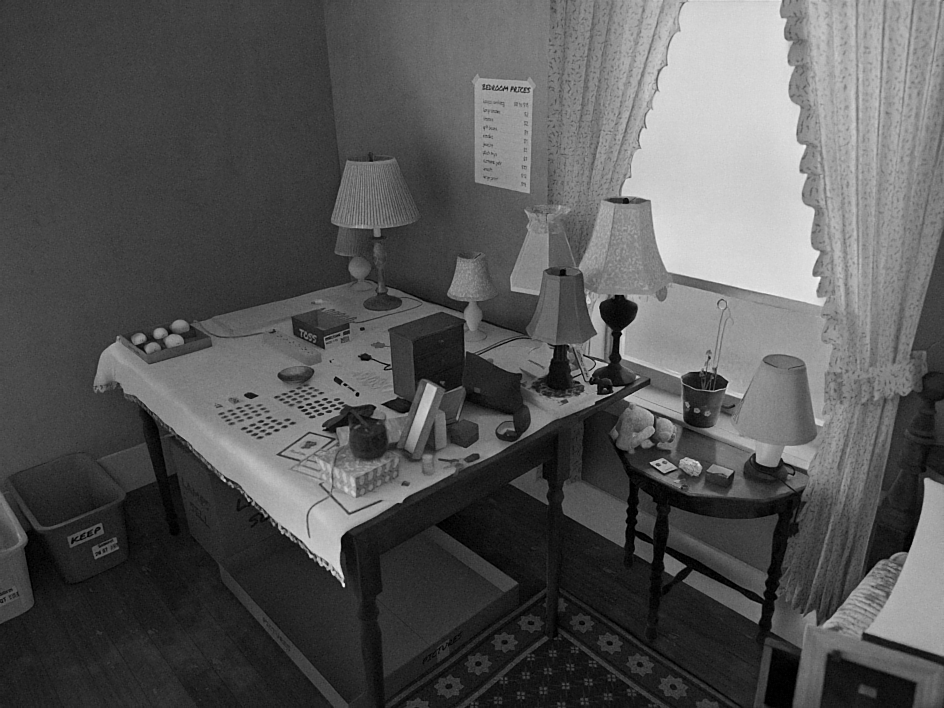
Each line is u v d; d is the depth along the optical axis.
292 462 1.727
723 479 1.897
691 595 2.387
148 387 2.211
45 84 2.437
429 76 2.663
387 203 2.499
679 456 2.044
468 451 1.756
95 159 2.600
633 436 2.153
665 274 1.968
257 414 1.957
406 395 2.012
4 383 2.608
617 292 1.891
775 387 1.792
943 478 1.746
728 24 1.856
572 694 2.026
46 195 2.529
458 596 2.396
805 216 1.852
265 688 2.081
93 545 2.501
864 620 1.515
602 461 2.584
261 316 2.637
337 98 3.139
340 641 2.228
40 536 2.539
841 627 1.499
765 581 2.088
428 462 1.643
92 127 2.565
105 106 2.574
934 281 1.634
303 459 1.730
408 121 2.828
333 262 3.410
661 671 2.095
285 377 2.158
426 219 2.927
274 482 1.664
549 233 2.064
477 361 1.966
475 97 2.518
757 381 1.833
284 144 3.072
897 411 1.776
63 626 2.331
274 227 3.150
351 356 2.319
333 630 2.271
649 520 2.477
